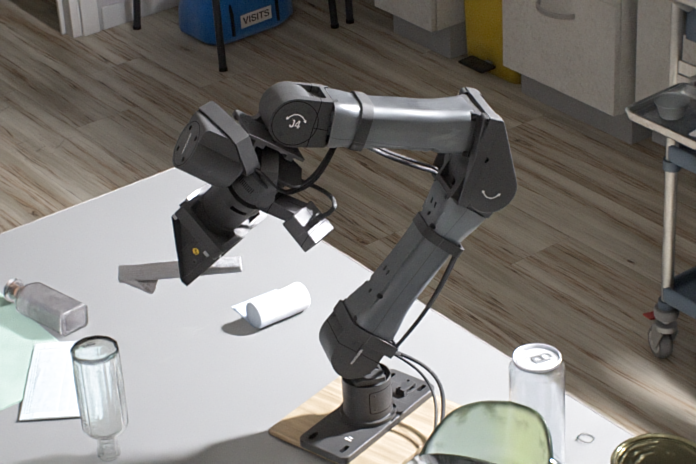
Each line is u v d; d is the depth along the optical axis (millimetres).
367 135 2123
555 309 4139
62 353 2518
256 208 2149
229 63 5354
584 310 4129
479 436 2129
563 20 4743
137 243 2776
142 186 2930
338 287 2639
